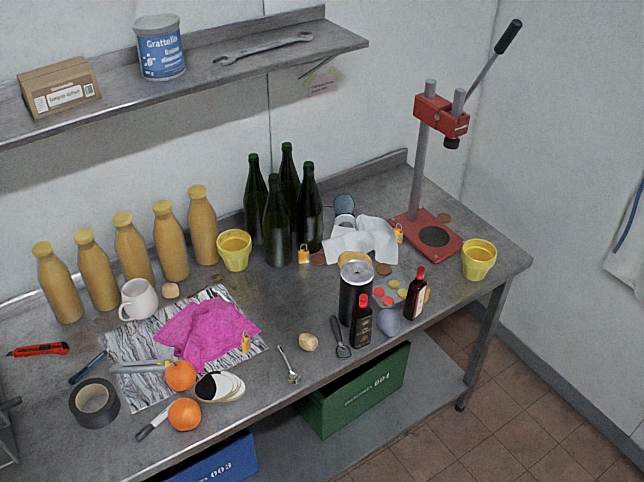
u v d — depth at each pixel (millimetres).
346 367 1356
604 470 2002
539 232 2081
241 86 1484
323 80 1627
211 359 1347
